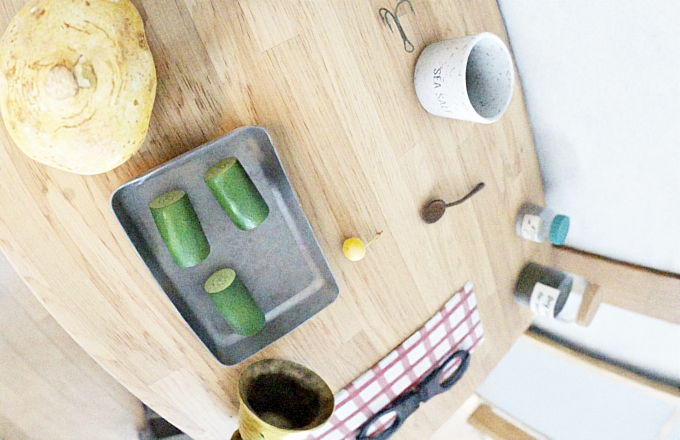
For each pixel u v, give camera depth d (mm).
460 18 444
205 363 256
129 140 194
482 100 392
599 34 388
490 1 483
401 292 379
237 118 293
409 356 380
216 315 266
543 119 516
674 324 371
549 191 558
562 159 511
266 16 310
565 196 531
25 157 202
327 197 334
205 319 260
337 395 323
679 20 294
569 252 551
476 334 455
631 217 428
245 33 300
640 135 383
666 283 379
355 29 358
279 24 316
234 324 245
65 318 199
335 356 328
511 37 506
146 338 233
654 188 382
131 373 219
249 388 255
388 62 378
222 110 286
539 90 501
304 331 311
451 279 426
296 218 303
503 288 496
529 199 530
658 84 341
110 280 225
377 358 358
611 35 374
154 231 248
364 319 350
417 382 390
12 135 158
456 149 431
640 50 348
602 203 470
